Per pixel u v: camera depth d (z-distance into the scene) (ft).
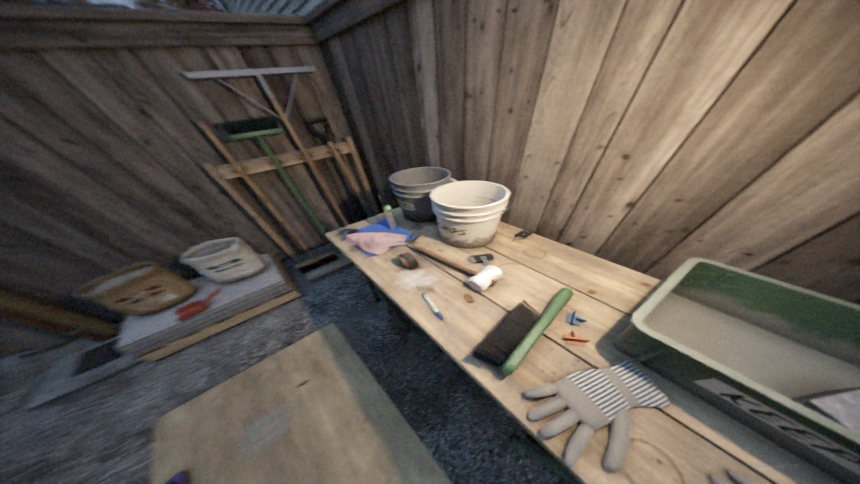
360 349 4.219
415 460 2.890
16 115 2.990
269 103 4.380
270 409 3.507
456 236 2.600
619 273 2.217
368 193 6.294
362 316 4.813
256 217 5.027
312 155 4.737
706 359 1.141
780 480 1.072
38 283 4.041
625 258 2.430
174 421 3.484
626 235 2.284
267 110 4.104
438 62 2.639
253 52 3.823
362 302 5.126
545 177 2.534
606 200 2.221
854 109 1.132
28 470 3.152
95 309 4.739
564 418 1.272
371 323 4.645
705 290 1.770
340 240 3.149
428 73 2.836
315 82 4.520
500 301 2.063
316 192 5.884
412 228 3.249
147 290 4.123
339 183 6.088
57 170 3.432
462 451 2.925
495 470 2.764
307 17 3.792
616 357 1.584
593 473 1.142
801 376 1.387
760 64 1.243
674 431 1.244
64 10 2.716
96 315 4.811
